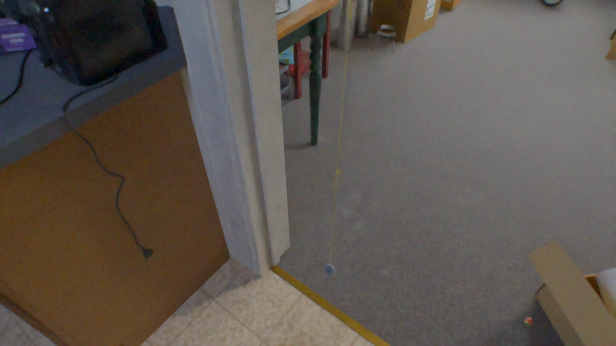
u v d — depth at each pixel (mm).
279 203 1332
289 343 1318
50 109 729
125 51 799
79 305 1006
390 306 1406
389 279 1480
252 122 998
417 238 1607
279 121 1099
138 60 849
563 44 2715
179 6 795
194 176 1148
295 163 1914
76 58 729
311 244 1592
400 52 2645
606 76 2431
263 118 1009
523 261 1527
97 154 849
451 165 1898
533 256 1148
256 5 821
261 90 949
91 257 966
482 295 1431
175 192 1112
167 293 1305
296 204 1737
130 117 876
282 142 1165
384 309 1398
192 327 1357
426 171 1871
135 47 812
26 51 871
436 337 1327
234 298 1431
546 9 3107
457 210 1706
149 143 954
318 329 1350
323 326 1357
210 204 1277
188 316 1384
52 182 793
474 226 1646
